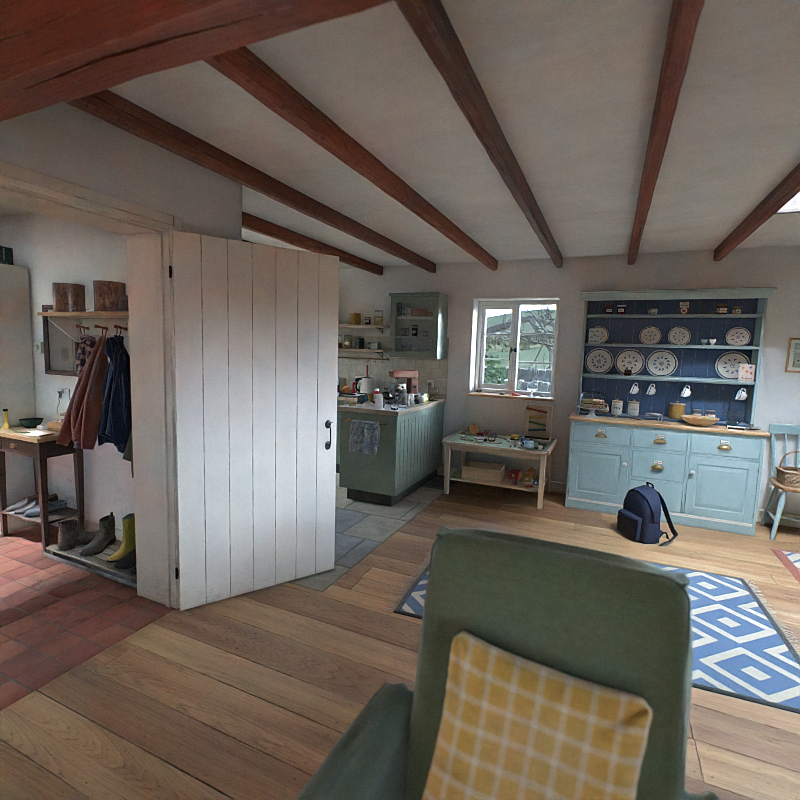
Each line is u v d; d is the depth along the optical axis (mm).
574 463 4439
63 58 1231
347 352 5888
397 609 2630
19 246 3577
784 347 4074
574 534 3822
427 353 5113
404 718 1119
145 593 2675
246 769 1615
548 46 1501
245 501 2685
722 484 3959
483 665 970
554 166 2458
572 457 4442
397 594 2801
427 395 5327
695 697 2024
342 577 2989
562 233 3803
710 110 1857
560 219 3419
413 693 1205
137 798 1501
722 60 1543
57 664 2109
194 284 2408
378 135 2159
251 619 2501
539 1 1311
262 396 2679
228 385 2565
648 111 1879
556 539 3707
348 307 5843
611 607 981
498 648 1008
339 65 1637
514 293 4989
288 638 2350
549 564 1046
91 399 3067
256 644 2293
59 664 2109
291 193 2905
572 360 4802
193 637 2332
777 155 2248
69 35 1203
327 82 1743
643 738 859
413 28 1290
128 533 3056
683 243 4021
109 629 2377
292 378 2775
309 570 2976
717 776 1643
